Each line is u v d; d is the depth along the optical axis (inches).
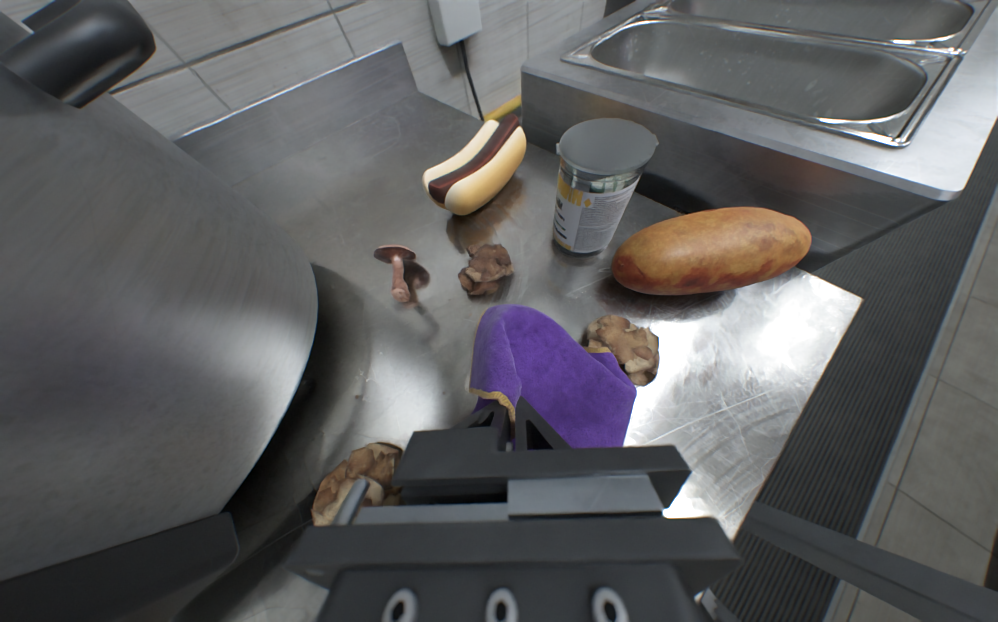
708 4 13.52
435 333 7.74
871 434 33.44
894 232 47.51
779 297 7.17
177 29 9.76
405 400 6.86
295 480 6.21
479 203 9.16
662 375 6.50
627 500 2.22
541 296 7.98
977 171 52.24
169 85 10.40
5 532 2.76
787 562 28.72
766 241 5.45
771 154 6.90
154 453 3.73
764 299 7.19
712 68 11.12
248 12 10.59
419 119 14.29
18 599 2.82
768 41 9.65
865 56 8.44
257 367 5.03
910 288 42.12
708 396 6.16
